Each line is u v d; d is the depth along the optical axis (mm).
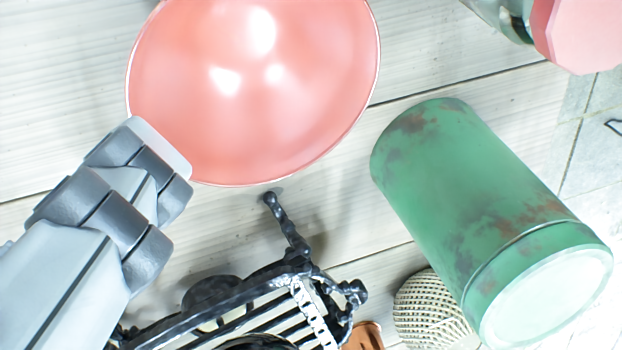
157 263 92
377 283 533
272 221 437
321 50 317
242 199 413
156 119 292
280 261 442
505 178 358
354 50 306
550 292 339
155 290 438
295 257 385
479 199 352
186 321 363
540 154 501
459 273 348
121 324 448
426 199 376
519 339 363
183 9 283
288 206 433
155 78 289
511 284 318
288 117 332
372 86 308
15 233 364
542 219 333
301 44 321
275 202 410
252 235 438
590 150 1936
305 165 326
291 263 381
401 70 391
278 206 418
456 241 351
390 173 409
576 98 1747
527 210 339
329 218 457
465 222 350
